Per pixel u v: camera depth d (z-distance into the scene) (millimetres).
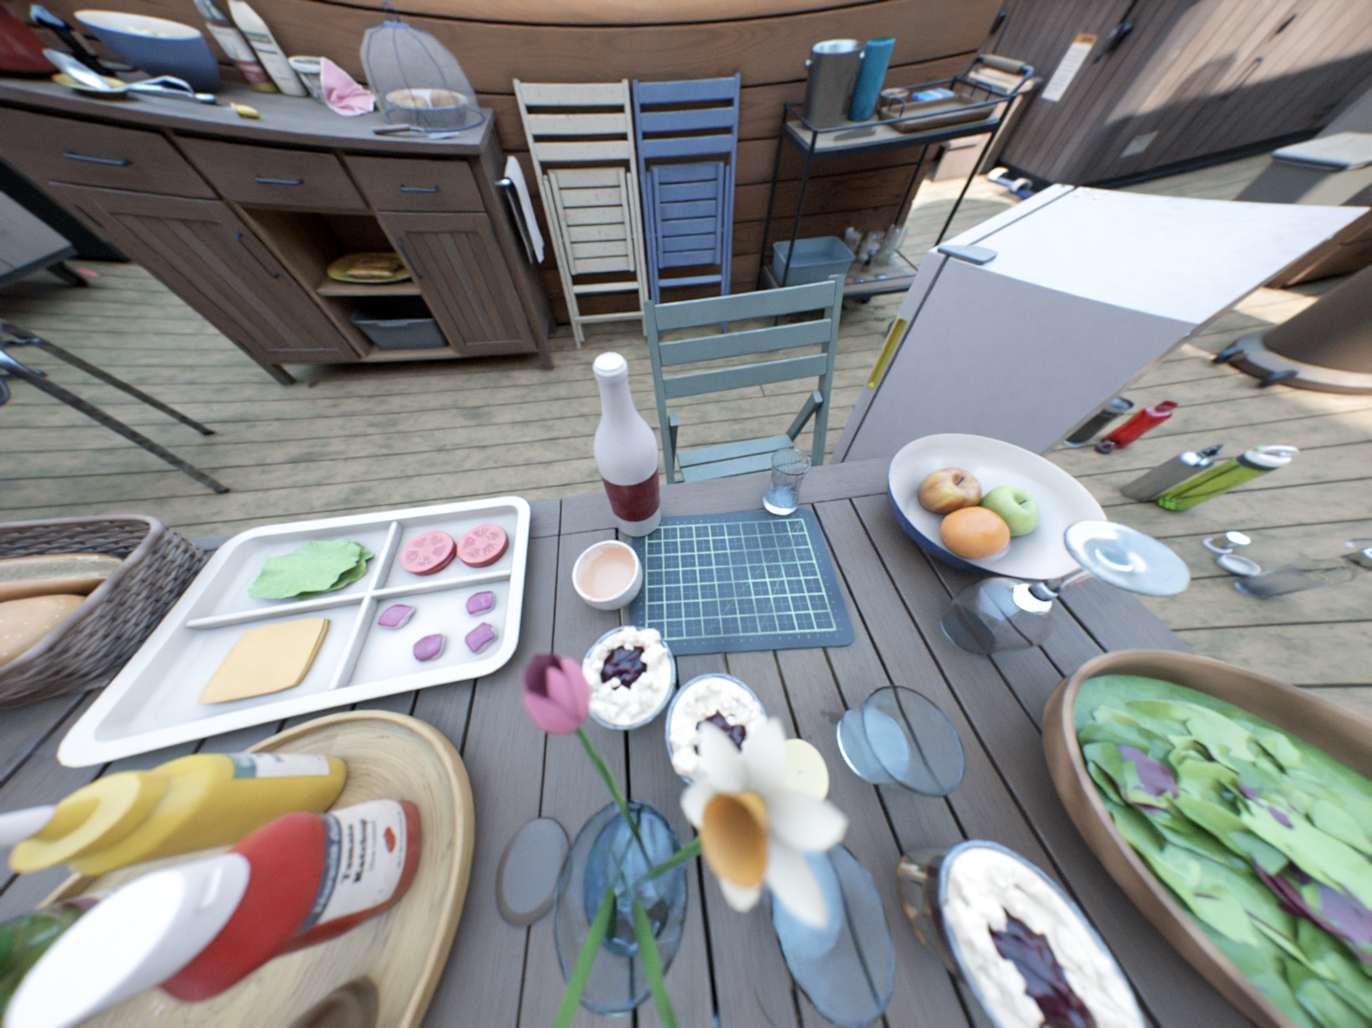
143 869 383
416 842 368
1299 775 377
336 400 1955
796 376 915
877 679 479
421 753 415
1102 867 393
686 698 370
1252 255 793
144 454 1736
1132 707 405
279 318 1766
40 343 1420
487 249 1629
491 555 562
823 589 543
